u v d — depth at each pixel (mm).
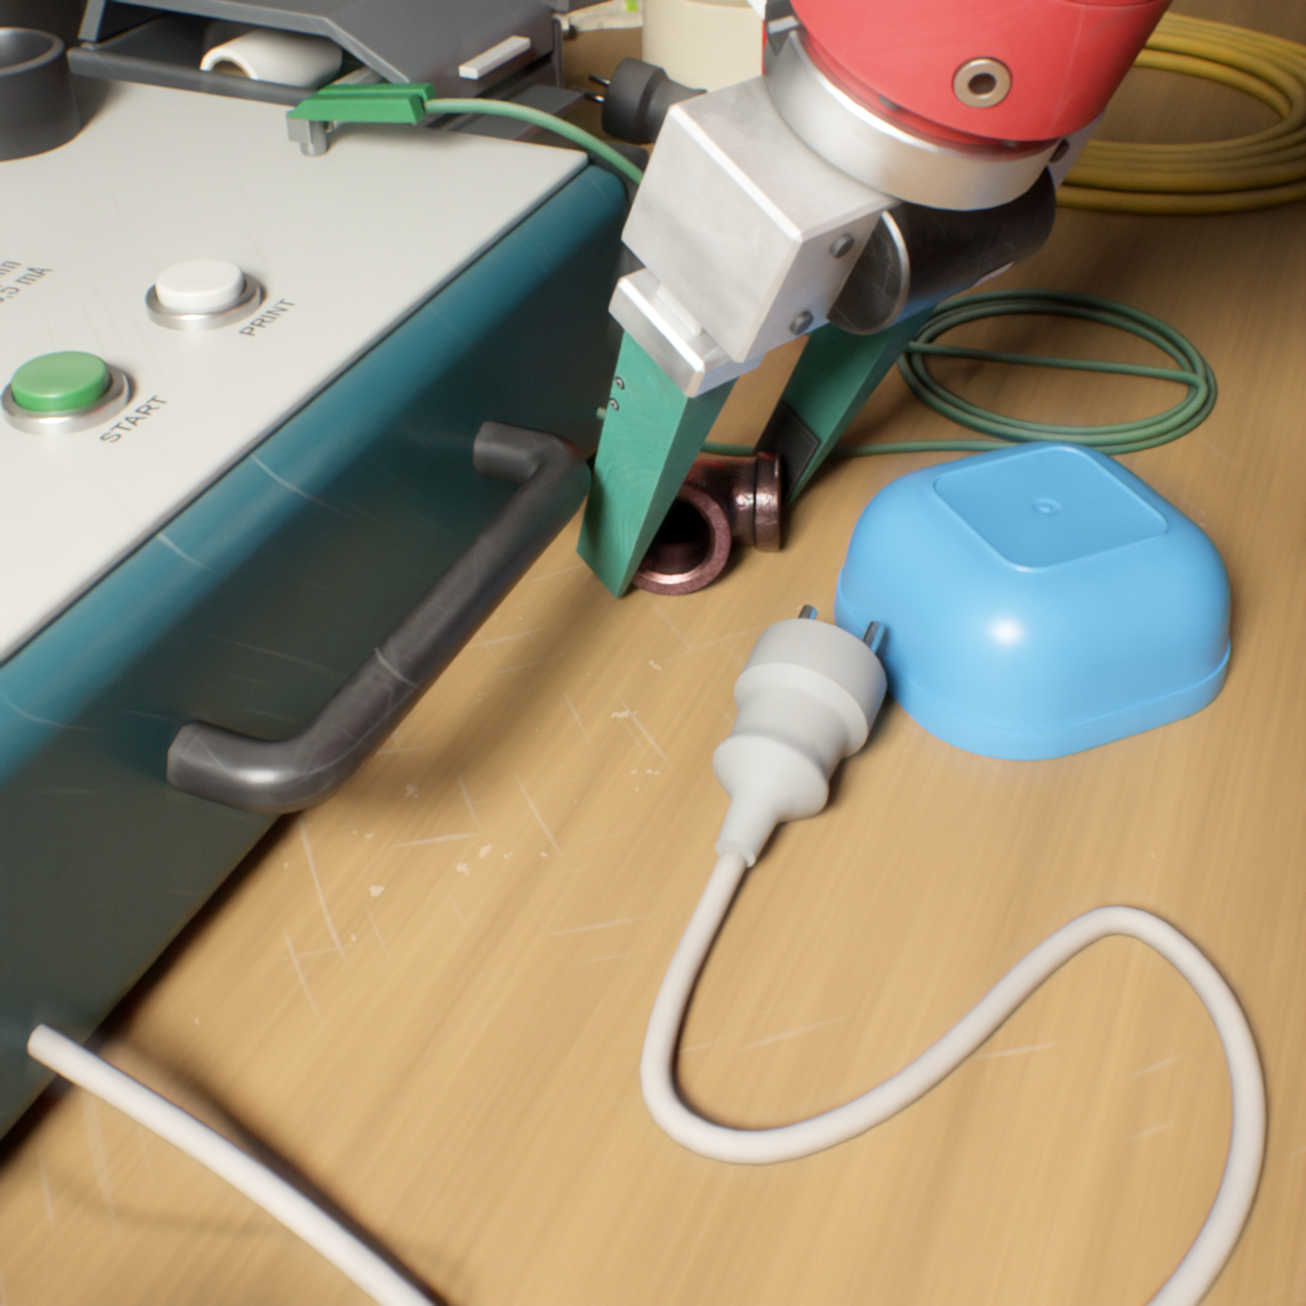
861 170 361
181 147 516
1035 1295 321
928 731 451
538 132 688
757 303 367
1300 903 402
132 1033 373
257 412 386
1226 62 843
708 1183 342
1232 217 718
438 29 625
